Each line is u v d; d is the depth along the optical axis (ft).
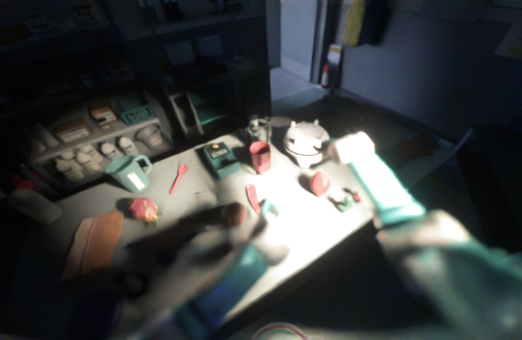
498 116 5.417
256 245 0.968
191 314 0.822
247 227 2.047
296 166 2.620
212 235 2.010
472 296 0.439
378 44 7.682
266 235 0.964
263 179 2.498
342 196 2.236
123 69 5.423
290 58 11.775
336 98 3.850
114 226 2.147
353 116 3.366
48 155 5.314
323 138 2.445
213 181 2.532
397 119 3.269
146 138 6.788
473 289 0.453
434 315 3.590
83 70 5.689
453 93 6.284
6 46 3.797
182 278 1.737
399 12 6.623
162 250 1.850
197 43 6.804
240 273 0.909
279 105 9.595
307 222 2.036
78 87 5.152
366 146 1.154
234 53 7.292
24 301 1.662
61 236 2.105
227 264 0.963
